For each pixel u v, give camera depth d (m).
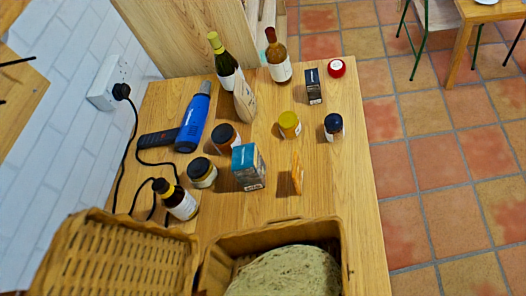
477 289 1.636
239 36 1.398
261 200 1.085
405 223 1.807
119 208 1.060
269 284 0.884
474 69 2.504
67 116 0.955
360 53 2.563
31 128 0.849
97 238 0.644
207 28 1.336
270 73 1.324
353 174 1.149
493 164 2.036
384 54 2.566
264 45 2.004
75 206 0.962
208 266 0.821
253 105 1.237
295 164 1.014
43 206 0.868
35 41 0.879
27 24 0.862
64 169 0.933
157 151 1.177
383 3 2.939
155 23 1.272
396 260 1.697
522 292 1.638
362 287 0.948
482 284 1.649
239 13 1.314
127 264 0.680
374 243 1.018
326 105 1.320
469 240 1.767
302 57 2.516
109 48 1.150
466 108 2.284
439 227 1.801
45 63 0.901
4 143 0.762
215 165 1.152
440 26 2.171
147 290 0.706
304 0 2.925
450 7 2.293
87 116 1.026
